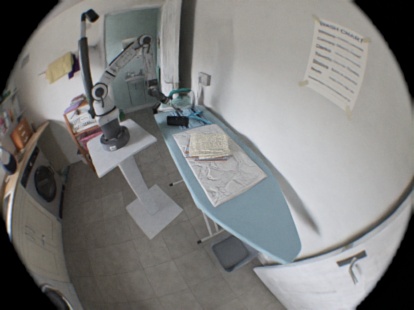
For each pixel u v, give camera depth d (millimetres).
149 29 1655
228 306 605
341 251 210
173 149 629
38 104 612
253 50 478
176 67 948
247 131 732
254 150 726
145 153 1809
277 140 563
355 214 240
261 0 263
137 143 611
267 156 649
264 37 391
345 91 219
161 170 1624
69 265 497
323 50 218
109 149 546
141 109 2799
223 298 671
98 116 445
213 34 644
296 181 516
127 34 1510
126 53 373
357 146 232
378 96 104
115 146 550
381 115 115
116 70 396
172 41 819
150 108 2838
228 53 622
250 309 557
